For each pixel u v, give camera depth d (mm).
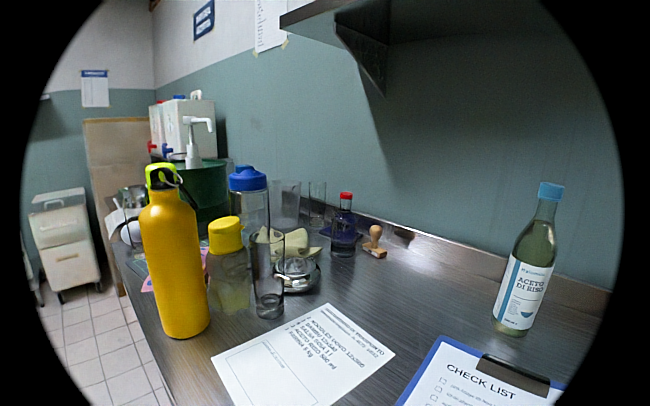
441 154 606
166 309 349
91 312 1554
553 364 319
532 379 286
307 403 285
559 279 448
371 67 601
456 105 559
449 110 572
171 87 1851
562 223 456
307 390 301
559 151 439
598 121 377
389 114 680
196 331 375
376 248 647
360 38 553
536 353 345
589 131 394
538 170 472
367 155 754
